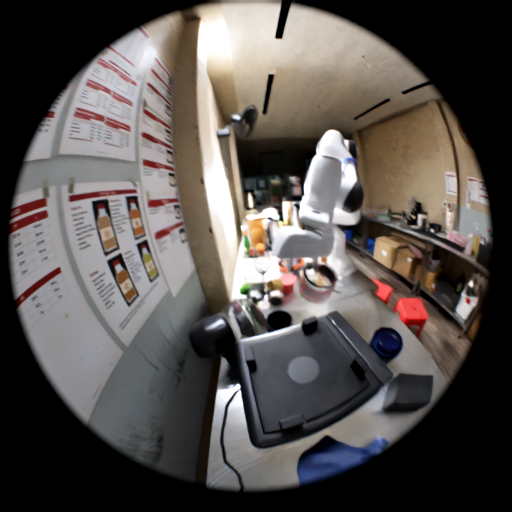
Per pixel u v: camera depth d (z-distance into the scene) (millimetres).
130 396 104
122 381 111
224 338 275
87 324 100
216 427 148
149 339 238
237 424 160
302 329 222
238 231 2475
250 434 72
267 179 5593
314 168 284
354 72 486
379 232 2519
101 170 149
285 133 2734
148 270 298
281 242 332
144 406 115
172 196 446
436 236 720
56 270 65
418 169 1038
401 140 1143
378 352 193
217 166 1257
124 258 223
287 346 198
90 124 79
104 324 136
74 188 95
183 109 380
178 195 490
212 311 687
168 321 334
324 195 287
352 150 451
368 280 580
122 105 135
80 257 116
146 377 174
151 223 328
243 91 1188
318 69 651
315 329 217
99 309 135
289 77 892
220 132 1304
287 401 109
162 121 326
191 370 356
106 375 86
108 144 147
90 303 120
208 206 525
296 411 92
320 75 748
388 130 1329
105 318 142
